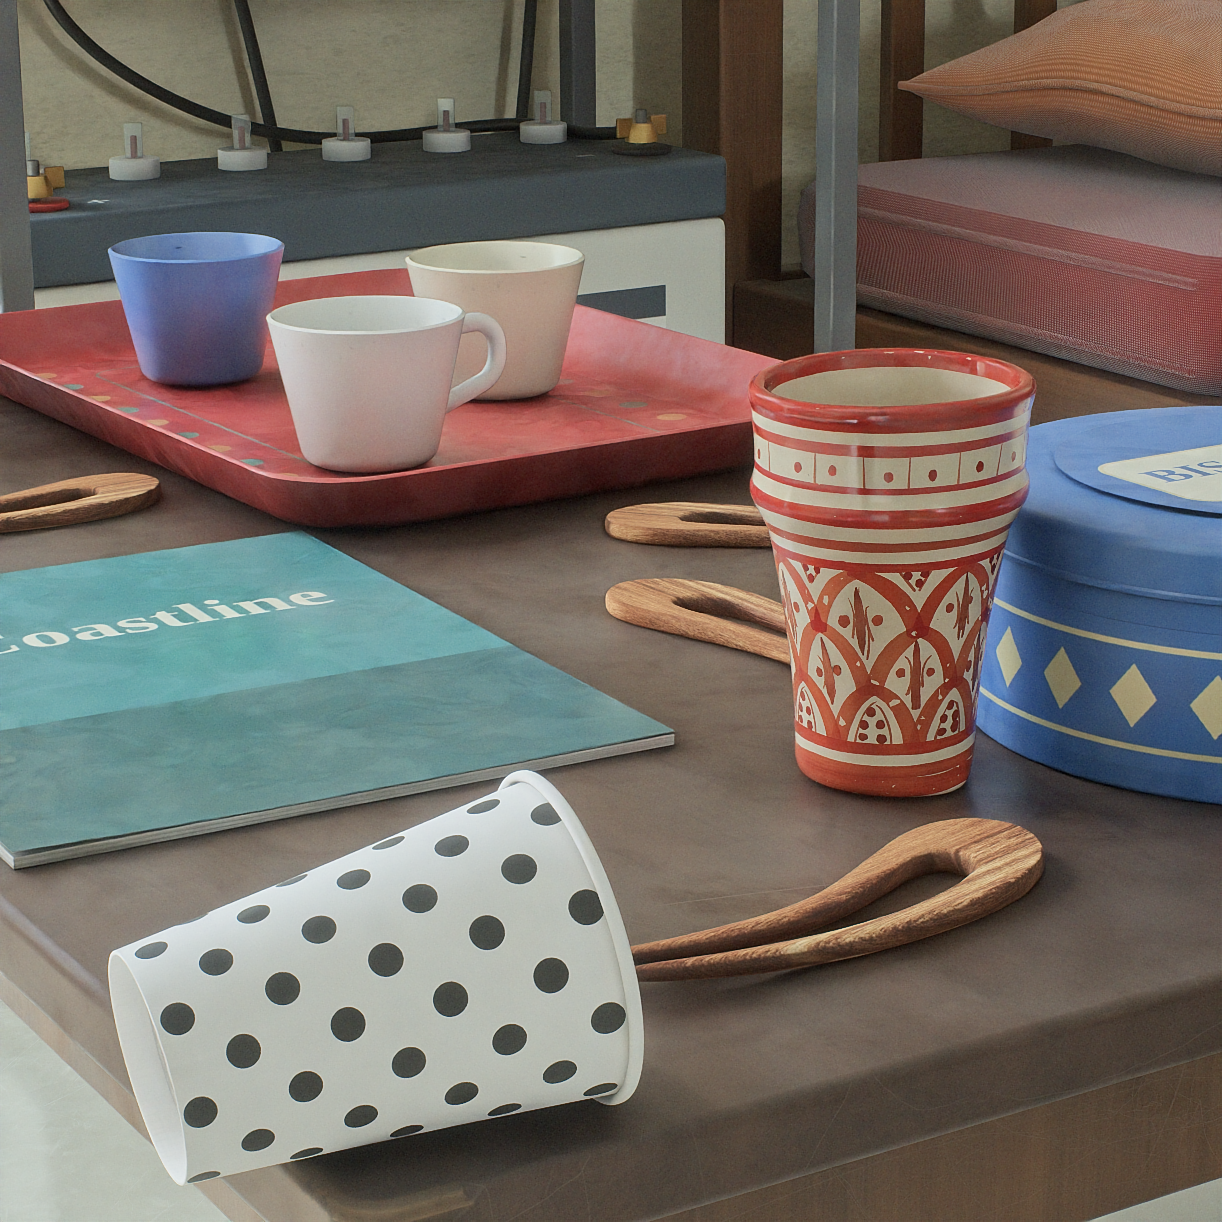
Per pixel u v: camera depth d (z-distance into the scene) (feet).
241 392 4.532
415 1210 2.081
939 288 6.647
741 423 3.988
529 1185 2.125
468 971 2.073
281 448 4.182
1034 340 6.419
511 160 6.484
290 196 6.036
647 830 2.767
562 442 4.203
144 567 3.592
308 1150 2.093
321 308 4.141
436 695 3.112
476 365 4.412
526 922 2.088
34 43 6.680
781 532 2.789
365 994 2.057
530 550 3.700
